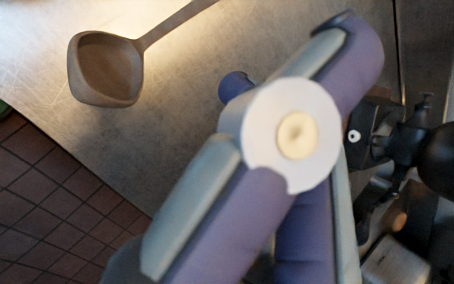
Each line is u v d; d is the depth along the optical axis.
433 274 0.686
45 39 0.182
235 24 0.272
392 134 0.393
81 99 0.148
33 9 0.173
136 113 0.248
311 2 0.319
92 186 1.054
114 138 0.243
